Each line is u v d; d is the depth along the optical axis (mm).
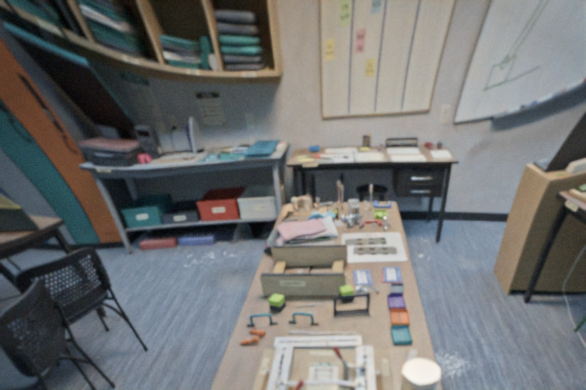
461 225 3528
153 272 3169
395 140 3084
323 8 2669
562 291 2602
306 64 2813
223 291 2842
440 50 2747
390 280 1377
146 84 3020
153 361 2272
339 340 1142
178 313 2653
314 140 3173
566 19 2757
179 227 3891
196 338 2419
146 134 2962
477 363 2090
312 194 3067
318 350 1080
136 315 2675
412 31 2702
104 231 3501
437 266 2934
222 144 3239
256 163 2840
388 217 1845
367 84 2848
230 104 3013
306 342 1145
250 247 3398
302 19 2707
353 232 1729
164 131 3197
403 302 1267
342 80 2842
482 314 2430
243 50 2587
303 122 3068
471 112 2941
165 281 3027
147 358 2298
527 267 2406
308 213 1935
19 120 2992
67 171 3141
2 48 2791
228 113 3057
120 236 3536
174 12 2791
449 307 2508
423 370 882
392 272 1420
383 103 2920
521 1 2692
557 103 2961
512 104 2925
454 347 2202
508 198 3399
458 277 2793
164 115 3120
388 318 1211
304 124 3079
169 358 2284
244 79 2884
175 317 2617
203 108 3050
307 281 1301
